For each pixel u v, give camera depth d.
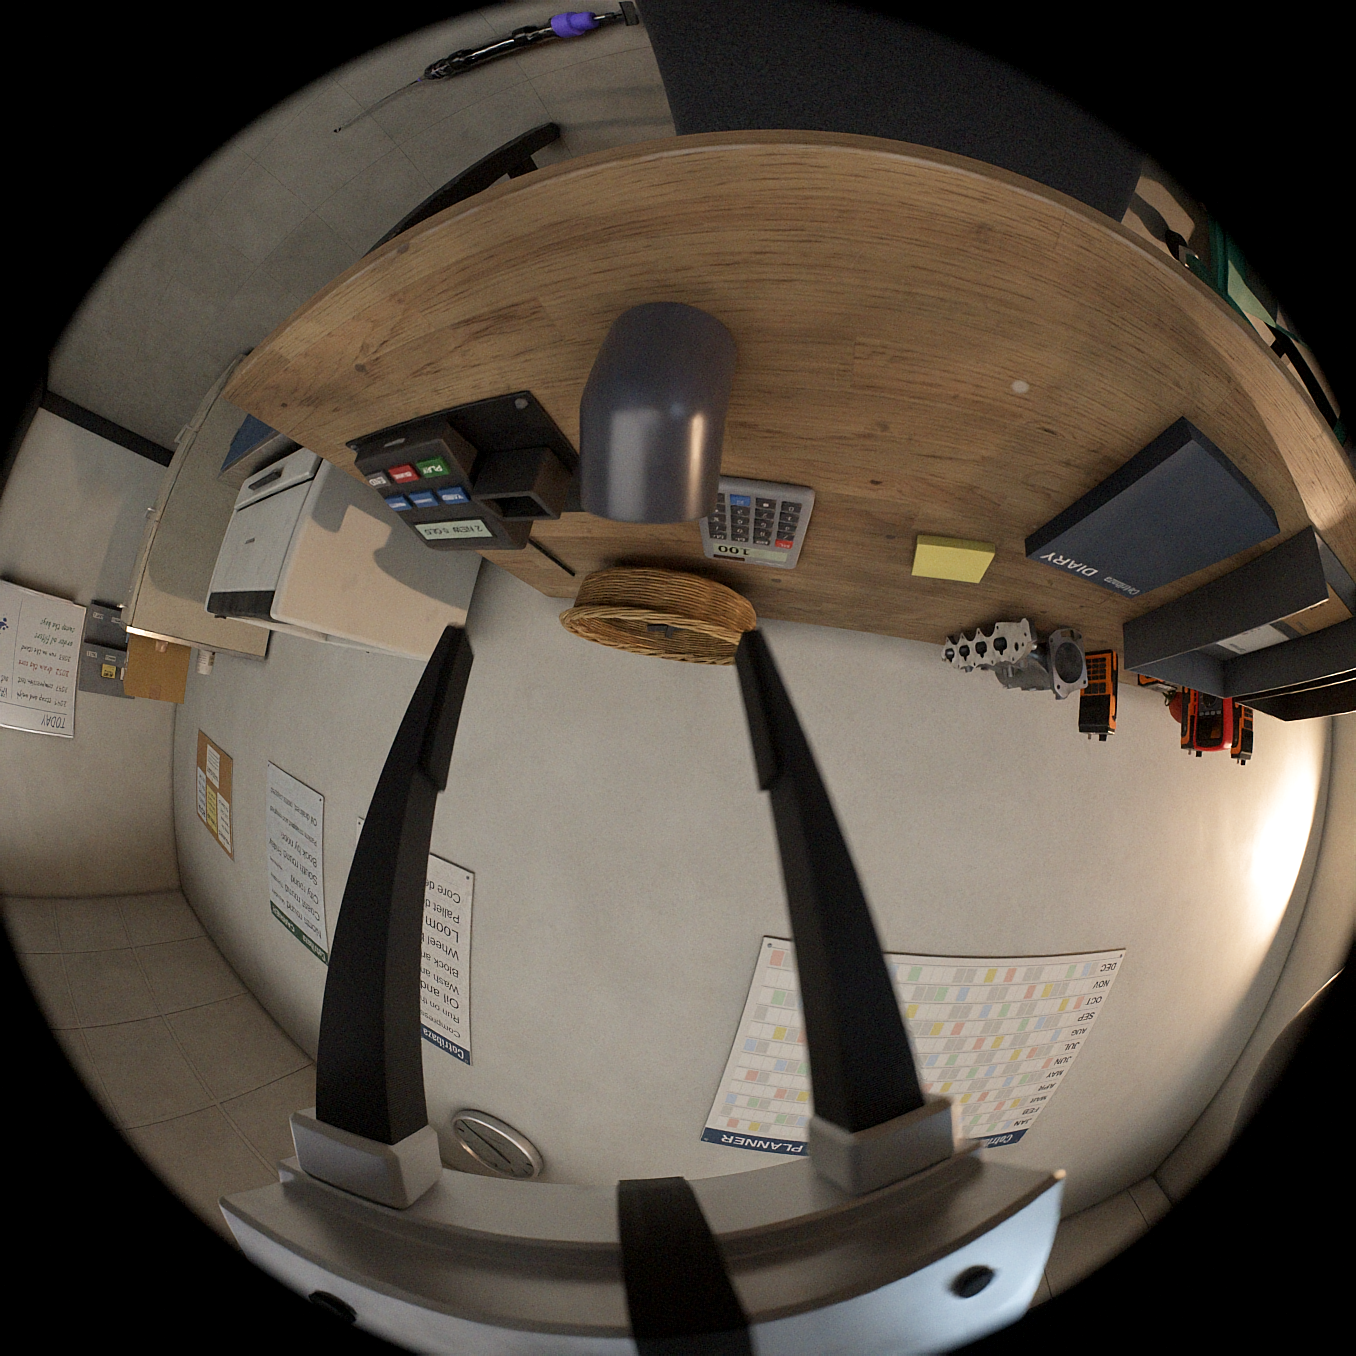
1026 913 0.593
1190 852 0.482
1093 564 0.263
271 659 1.141
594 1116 0.716
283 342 0.154
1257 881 0.353
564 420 0.288
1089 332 0.095
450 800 0.878
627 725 0.806
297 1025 0.990
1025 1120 0.467
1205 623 0.214
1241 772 0.444
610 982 0.754
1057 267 0.073
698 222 0.116
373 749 0.952
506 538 0.398
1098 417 0.142
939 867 0.651
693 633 0.736
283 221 0.260
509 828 0.837
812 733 0.732
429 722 0.068
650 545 0.521
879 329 0.158
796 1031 0.657
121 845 0.965
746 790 0.745
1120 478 0.169
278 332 0.150
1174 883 0.486
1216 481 0.101
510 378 0.239
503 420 0.284
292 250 0.373
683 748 0.778
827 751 0.723
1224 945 0.366
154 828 1.262
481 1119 0.744
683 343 0.168
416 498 0.347
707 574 0.591
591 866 0.790
